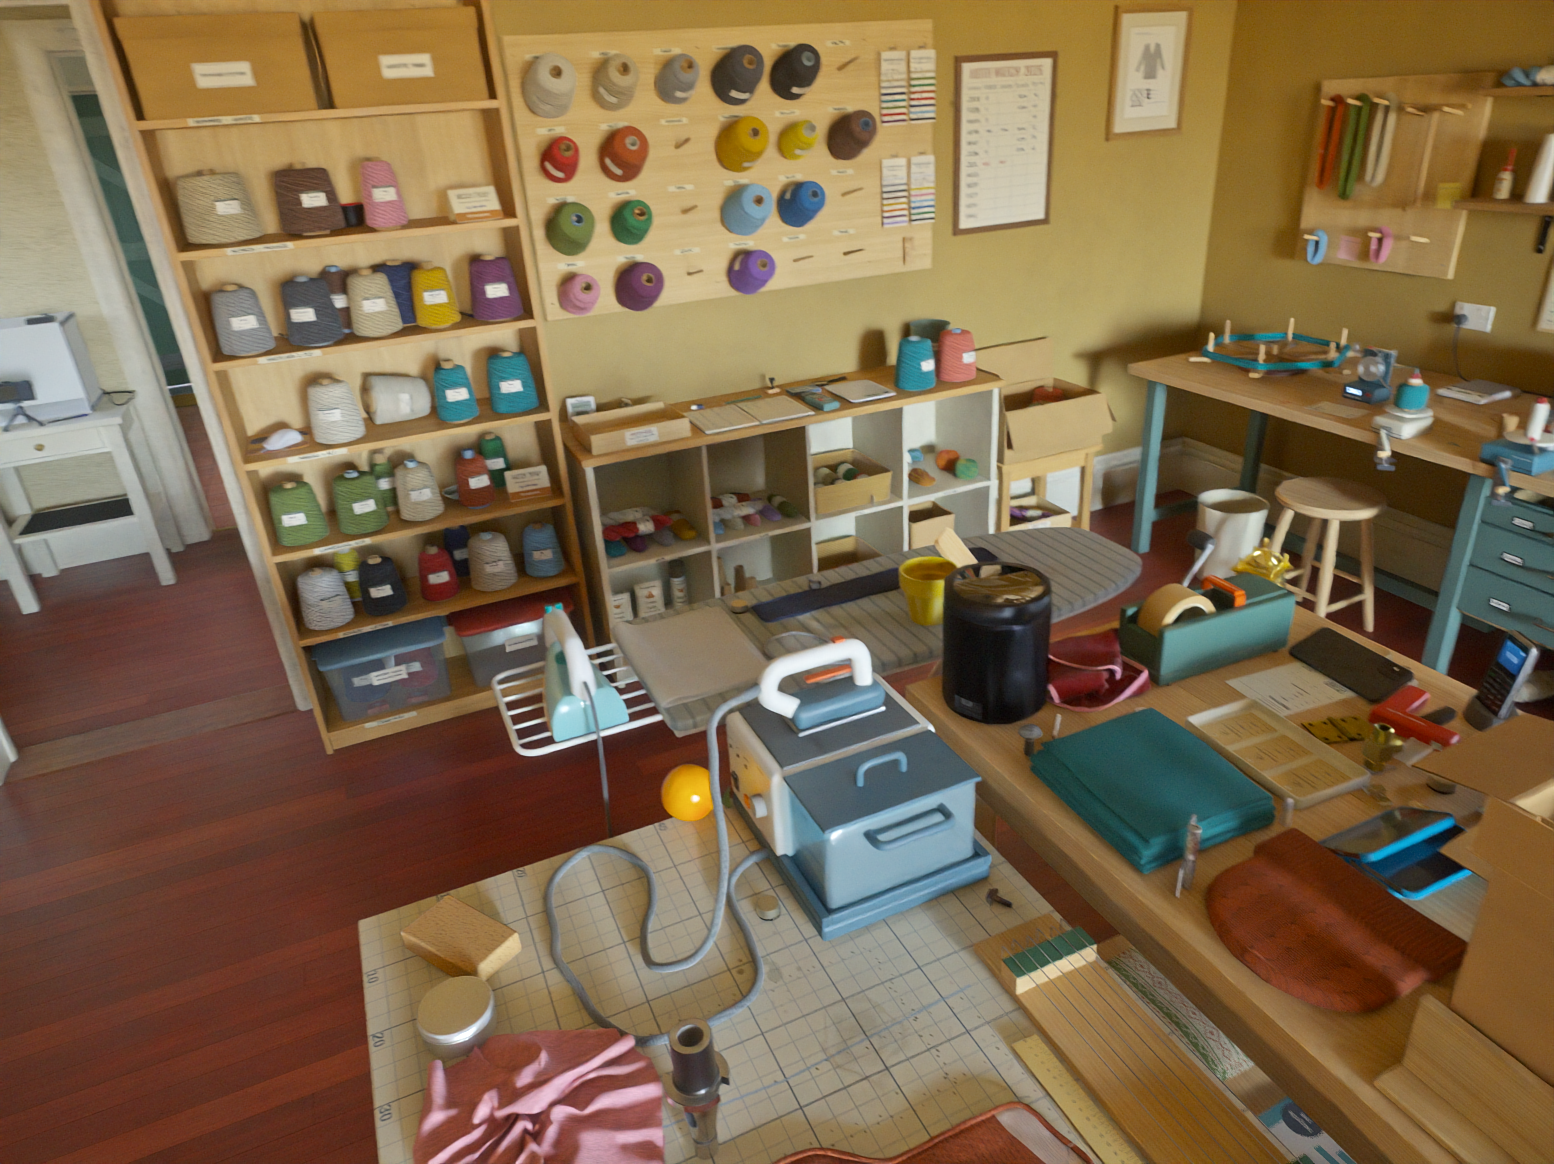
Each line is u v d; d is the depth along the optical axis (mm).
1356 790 1247
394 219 2608
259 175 2669
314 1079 2010
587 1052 1082
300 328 2605
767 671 1267
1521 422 2848
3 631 3961
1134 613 1513
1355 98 3354
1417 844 1130
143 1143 1905
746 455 3586
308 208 2548
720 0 3002
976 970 1155
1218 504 3757
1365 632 3328
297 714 3267
